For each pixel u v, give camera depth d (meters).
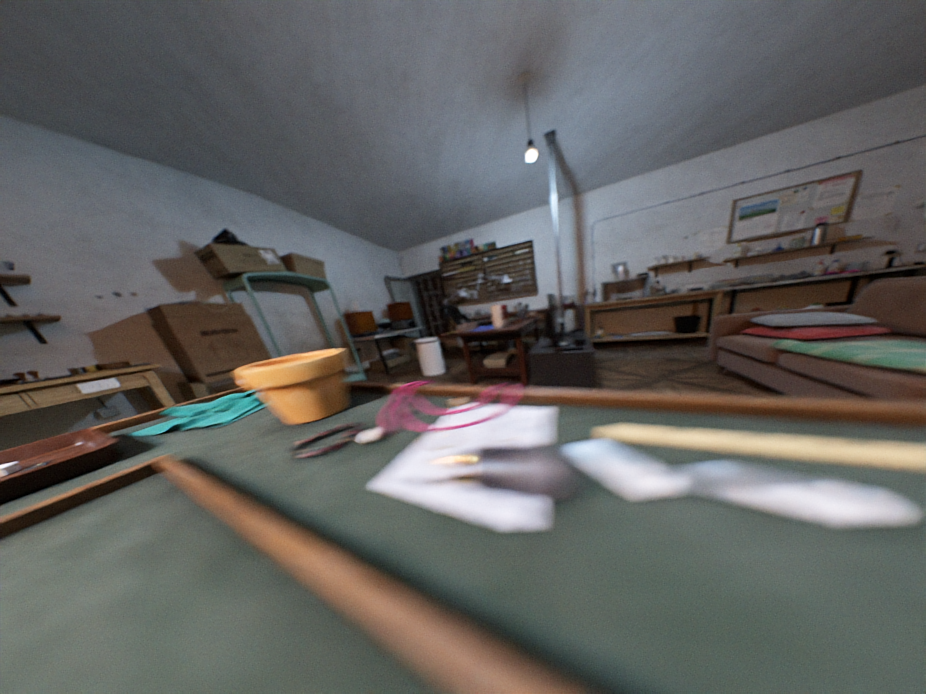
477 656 0.082
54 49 1.104
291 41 1.200
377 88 1.502
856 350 0.969
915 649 0.080
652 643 0.089
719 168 2.396
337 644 0.101
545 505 0.156
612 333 3.184
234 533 0.166
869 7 1.302
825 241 2.285
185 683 0.095
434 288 4.595
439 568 0.126
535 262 3.453
